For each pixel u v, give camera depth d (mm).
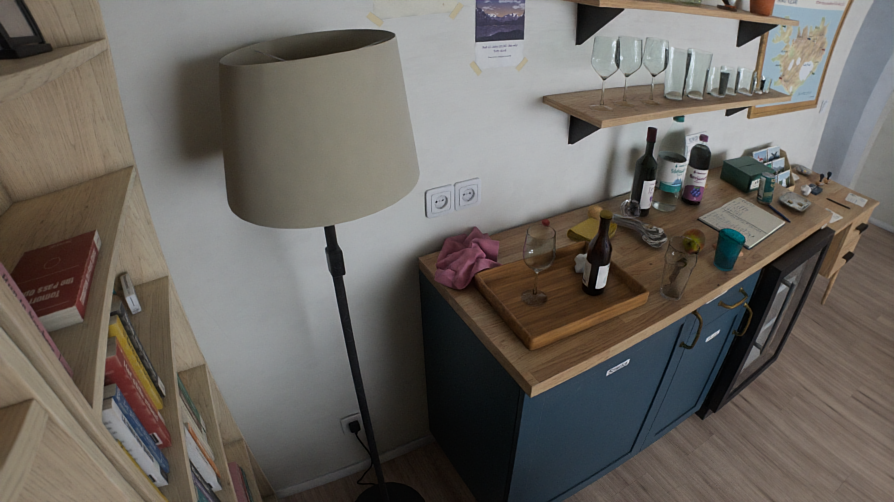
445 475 1744
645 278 1269
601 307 1168
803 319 2360
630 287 1218
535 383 981
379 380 1565
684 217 1545
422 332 1548
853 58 3091
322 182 700
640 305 1168
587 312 1154
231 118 678
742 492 1544
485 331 1116
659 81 1511
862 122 3032
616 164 1603
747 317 1549
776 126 2085
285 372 1361
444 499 1654
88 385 370
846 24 2008
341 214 731
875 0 2886
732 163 1759
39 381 270
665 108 1257
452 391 1432
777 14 1651
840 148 3395
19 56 497
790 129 2188
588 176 1564
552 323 1126
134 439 505
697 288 1224
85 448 303
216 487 846
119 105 774
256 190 709
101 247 582
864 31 2981
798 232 1463
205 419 1010
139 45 769
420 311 1498
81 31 671
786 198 1669
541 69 1270
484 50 1161
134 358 620
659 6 1094
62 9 643
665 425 1685
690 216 1551
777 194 1713
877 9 2889
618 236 1448
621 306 1129
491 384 1156
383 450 1771
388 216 1275
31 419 250
